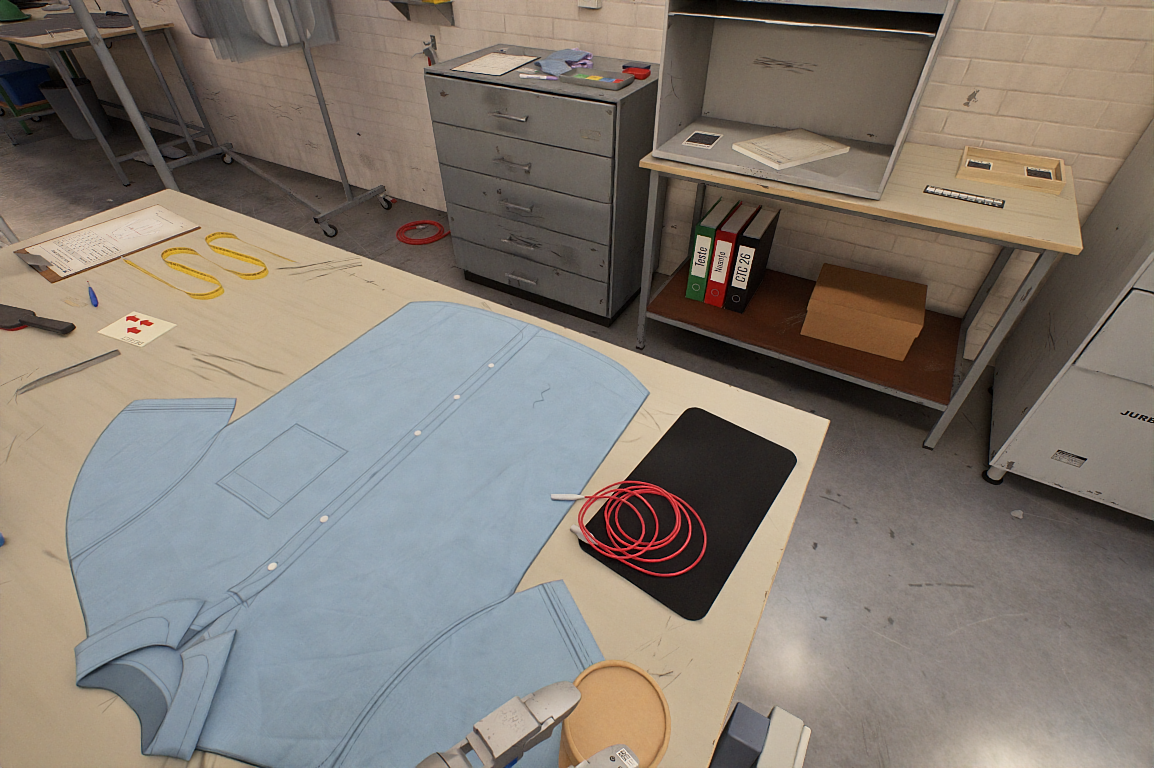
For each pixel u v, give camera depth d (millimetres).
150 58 3376
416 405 907
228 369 986
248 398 930
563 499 763
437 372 968
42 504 775
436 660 610
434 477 797
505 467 809
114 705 585
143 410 904
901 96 1739
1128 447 1529
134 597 668
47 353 1024
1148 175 1447
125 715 578
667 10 1567
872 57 1720
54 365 998
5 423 892
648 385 944
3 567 704
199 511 758
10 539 734
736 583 677
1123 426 1505
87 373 981
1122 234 1458
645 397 918
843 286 2028
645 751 417
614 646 623
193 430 872
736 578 682
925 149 1878
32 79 4592
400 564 696
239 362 1000
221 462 822
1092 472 1617
